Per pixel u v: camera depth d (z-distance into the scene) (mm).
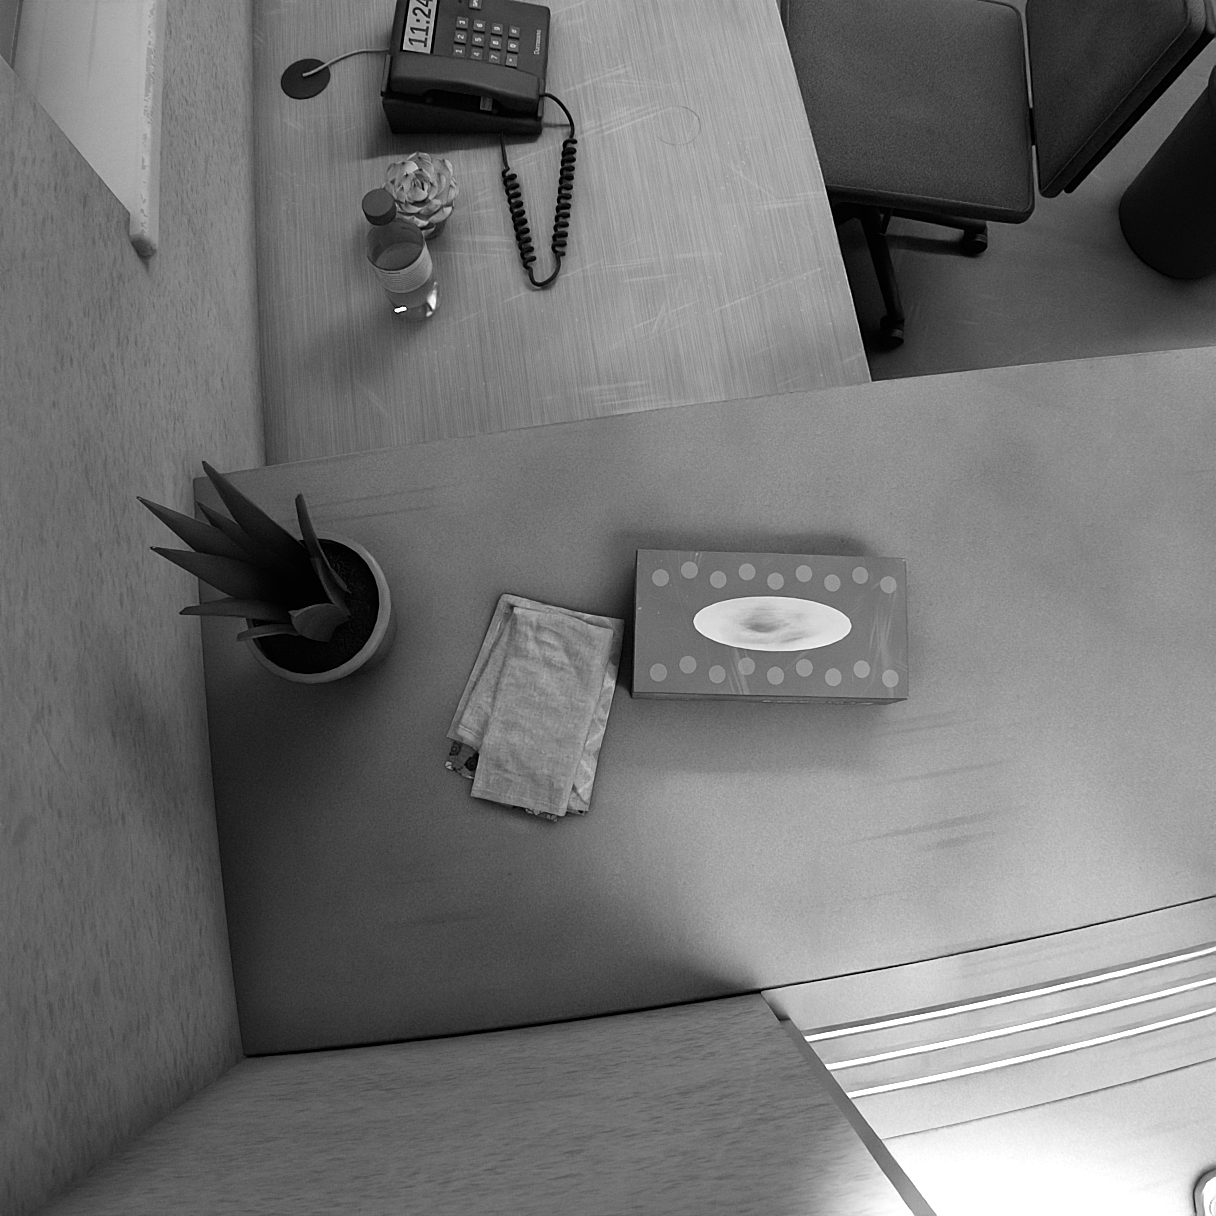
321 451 1092
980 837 805
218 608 594
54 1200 466
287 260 1138
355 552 747
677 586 782
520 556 850
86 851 589
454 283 1131
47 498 603
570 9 1209
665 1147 478
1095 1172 750
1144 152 2006
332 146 1169
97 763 623
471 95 1128
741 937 790
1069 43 1339
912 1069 769
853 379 1109
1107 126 1254
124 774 658
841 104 1487
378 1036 774
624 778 815
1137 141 2012
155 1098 611
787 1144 456
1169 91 2041
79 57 811
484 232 1144
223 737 821
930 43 1523
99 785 621
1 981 474
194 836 758
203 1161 524
